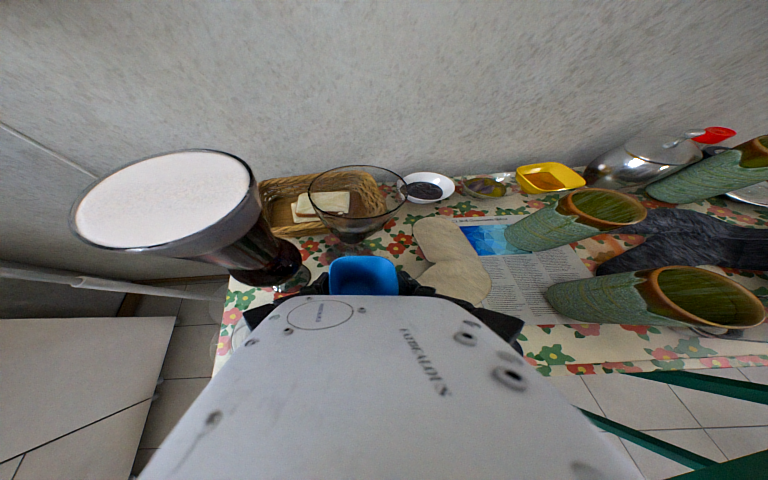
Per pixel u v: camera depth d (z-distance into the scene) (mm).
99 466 560
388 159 308
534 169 318
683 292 166
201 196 78
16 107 207
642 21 170
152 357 750
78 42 163
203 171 86
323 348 54
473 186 305
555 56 190
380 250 280
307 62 184
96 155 270
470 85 211
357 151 289
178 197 78
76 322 549
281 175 329
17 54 168
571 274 244
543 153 314
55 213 397
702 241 248
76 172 297
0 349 423
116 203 79
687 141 240
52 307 729
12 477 421
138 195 80
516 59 191
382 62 187
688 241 250
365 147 283
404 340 55
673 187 267
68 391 517
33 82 187
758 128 291
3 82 186
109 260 693
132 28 157
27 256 613
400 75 198
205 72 187
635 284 156
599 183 293
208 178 83
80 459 524
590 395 729
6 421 420
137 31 158
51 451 476
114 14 149
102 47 166
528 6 157
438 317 70
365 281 247
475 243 275
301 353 53
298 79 197
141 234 70
